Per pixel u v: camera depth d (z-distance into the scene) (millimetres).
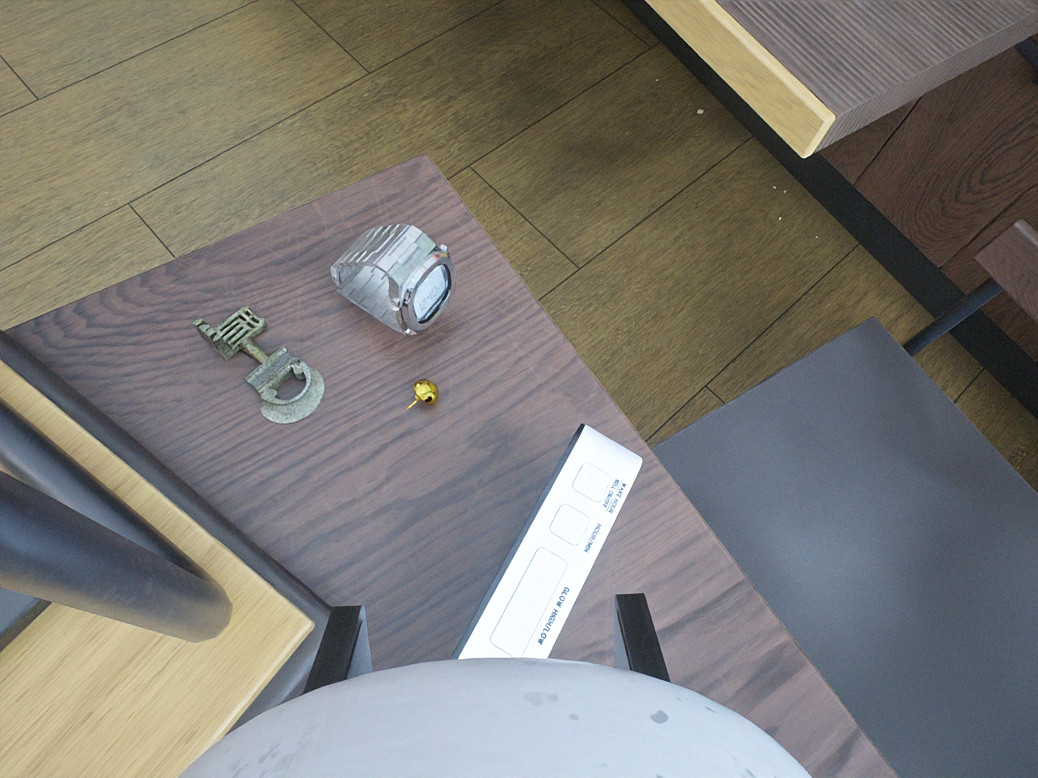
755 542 655
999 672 624
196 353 376
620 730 60
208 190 1327
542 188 1400
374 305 395
